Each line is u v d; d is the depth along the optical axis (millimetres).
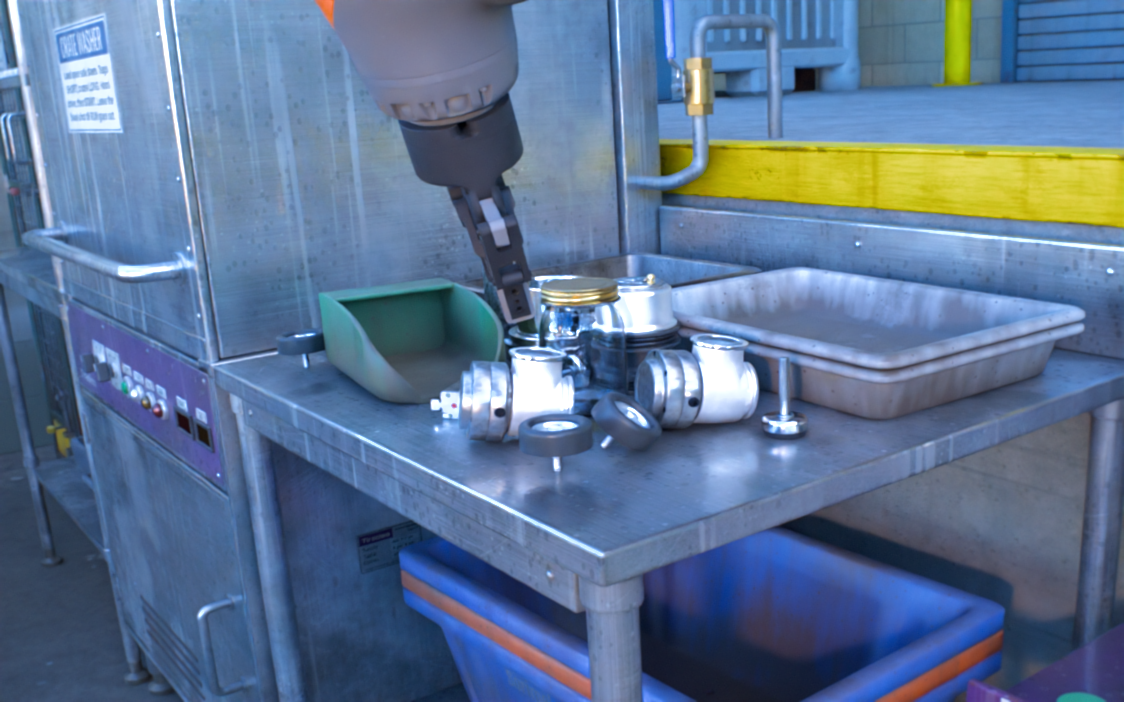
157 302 1537
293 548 1499
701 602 1579
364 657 1593
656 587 1646
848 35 5070
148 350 1608
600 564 777
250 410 1338
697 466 933
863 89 5137
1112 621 1330
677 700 1088
